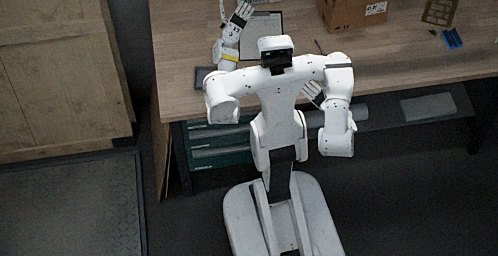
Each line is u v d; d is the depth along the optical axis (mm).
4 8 3266
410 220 3770
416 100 3934
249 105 3152
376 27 3407
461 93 4006
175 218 3803
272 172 2979
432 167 3957
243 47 3344
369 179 3920
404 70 3251
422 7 3478
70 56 3539
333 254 3264
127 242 3675
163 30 3421
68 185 3882
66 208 3800
